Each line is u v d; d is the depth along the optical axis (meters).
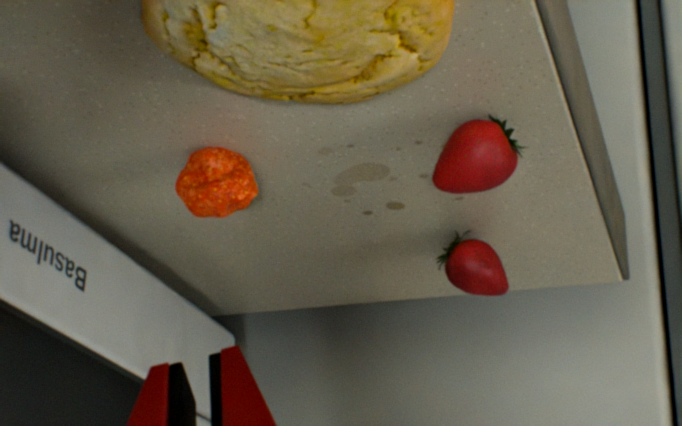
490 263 0.445
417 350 0.549
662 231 0.546
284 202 0.436
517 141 0.361
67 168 0.414
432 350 0.546
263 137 0.387
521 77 0.347
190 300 0.542
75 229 0.413
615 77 0.572
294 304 0.543
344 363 0.559
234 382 0.160
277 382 0.566
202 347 0.503
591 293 0.532
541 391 0.522
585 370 0.519
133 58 0.343
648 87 0.578
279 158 0.402
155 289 0.466
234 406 0.154
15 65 0.349
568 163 0.399
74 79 0.356
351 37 0.298
